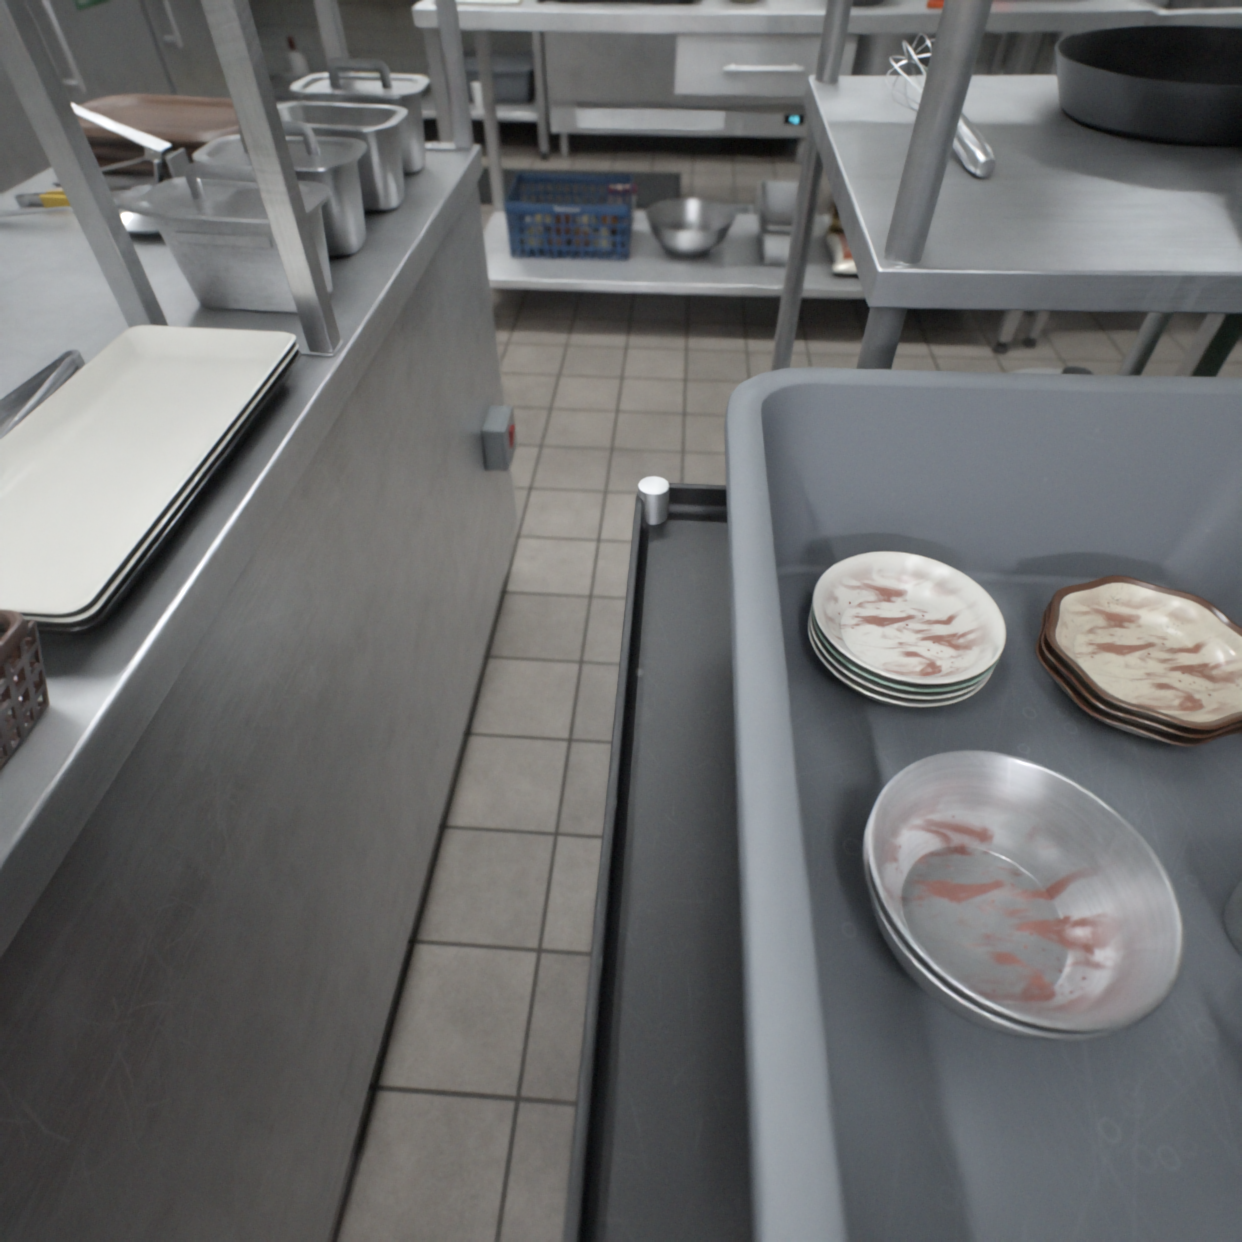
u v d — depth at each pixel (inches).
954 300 23.15
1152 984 12.86
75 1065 18.91
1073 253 23.23
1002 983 14.43
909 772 15.36
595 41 143.39
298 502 28.25
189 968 23.23
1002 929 15.12
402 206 41.86
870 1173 13.08
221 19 23.31
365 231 38.08
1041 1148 13.35
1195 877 16.68
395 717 39.91
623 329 107.86
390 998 41.78
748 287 98.89
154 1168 22.28
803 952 9.88
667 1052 14.48
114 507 22.41
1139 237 23.99
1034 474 20.91
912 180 21.42
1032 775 15.51
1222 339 45.90
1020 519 21.79
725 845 17.33
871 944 15.65
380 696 37.59
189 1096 23.71
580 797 56.50
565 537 76.89
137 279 29.33
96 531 21.67
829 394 19.91
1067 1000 13.91
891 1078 14.03
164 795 21.52
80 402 25.89
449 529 48.01
